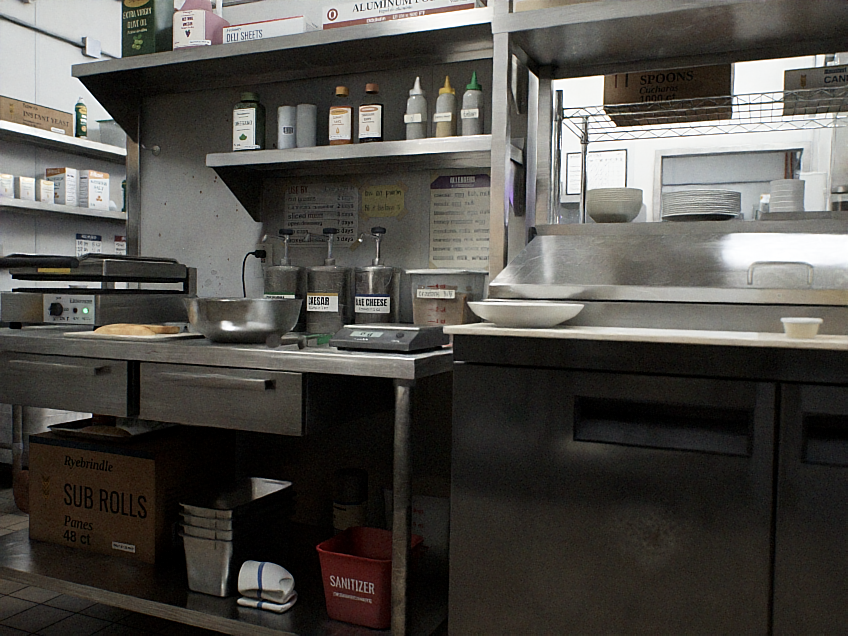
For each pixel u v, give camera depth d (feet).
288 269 7.813
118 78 8.786
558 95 7.499
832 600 4.145
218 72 8.466
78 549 7.392
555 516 4.749
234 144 7.940
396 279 7.485
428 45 7.401
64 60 15.209
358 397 6.273
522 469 4.826
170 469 7.169
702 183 28.751
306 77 8.294
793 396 4.192
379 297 7.388
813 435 4.238
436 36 7.134
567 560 4.727
